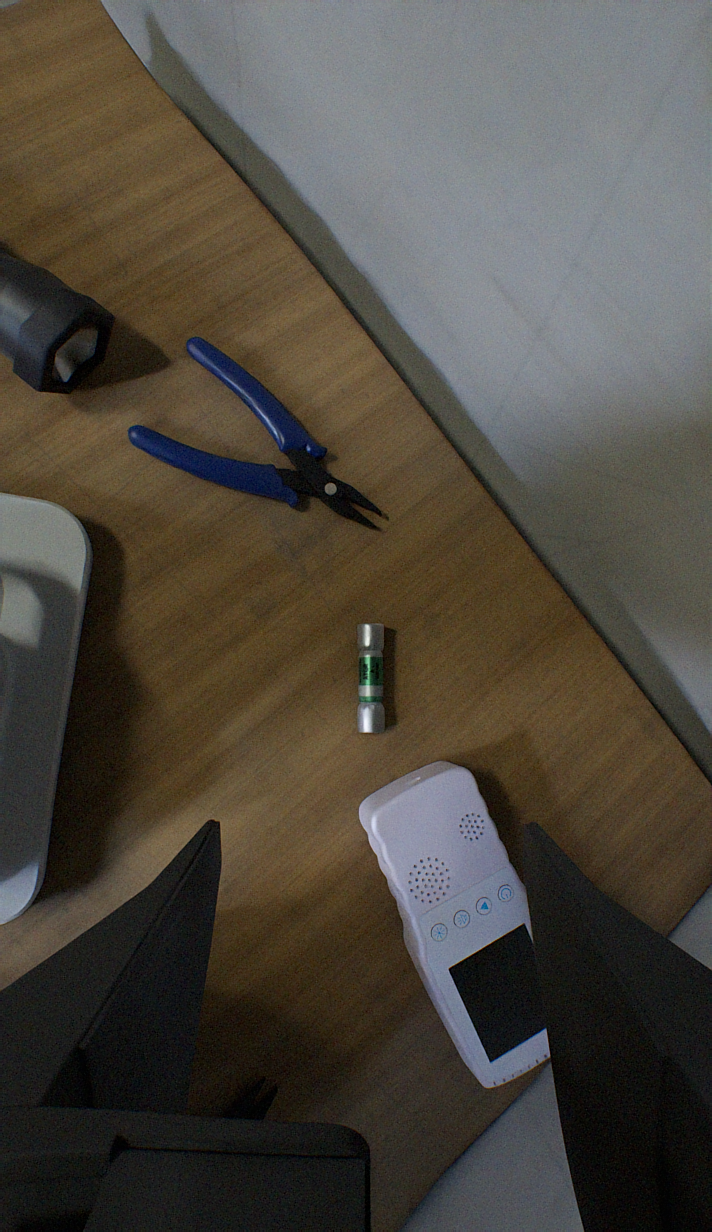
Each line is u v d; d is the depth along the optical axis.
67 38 0.318
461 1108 0.309
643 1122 0.085
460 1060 0.312
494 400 0.345
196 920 0.132
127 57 0.325
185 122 0.328
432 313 0.338
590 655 0.350
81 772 0.286
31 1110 0.073
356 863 0.310
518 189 0.245
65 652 0.274
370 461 0.332
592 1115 0.102
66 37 0.318
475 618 0.337
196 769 0.298
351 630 0.321
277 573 0.315
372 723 0.305
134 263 0.315
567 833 0.337
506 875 0.298
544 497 0.365
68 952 0.103
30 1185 0.071
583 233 0.236
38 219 0.305
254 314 0.326
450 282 0.312
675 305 0.227
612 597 0.377
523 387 0.321
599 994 0.102
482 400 0.353
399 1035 0.306
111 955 0.103
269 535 0.316
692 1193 0.077
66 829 0.282
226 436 0.316
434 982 0.286
